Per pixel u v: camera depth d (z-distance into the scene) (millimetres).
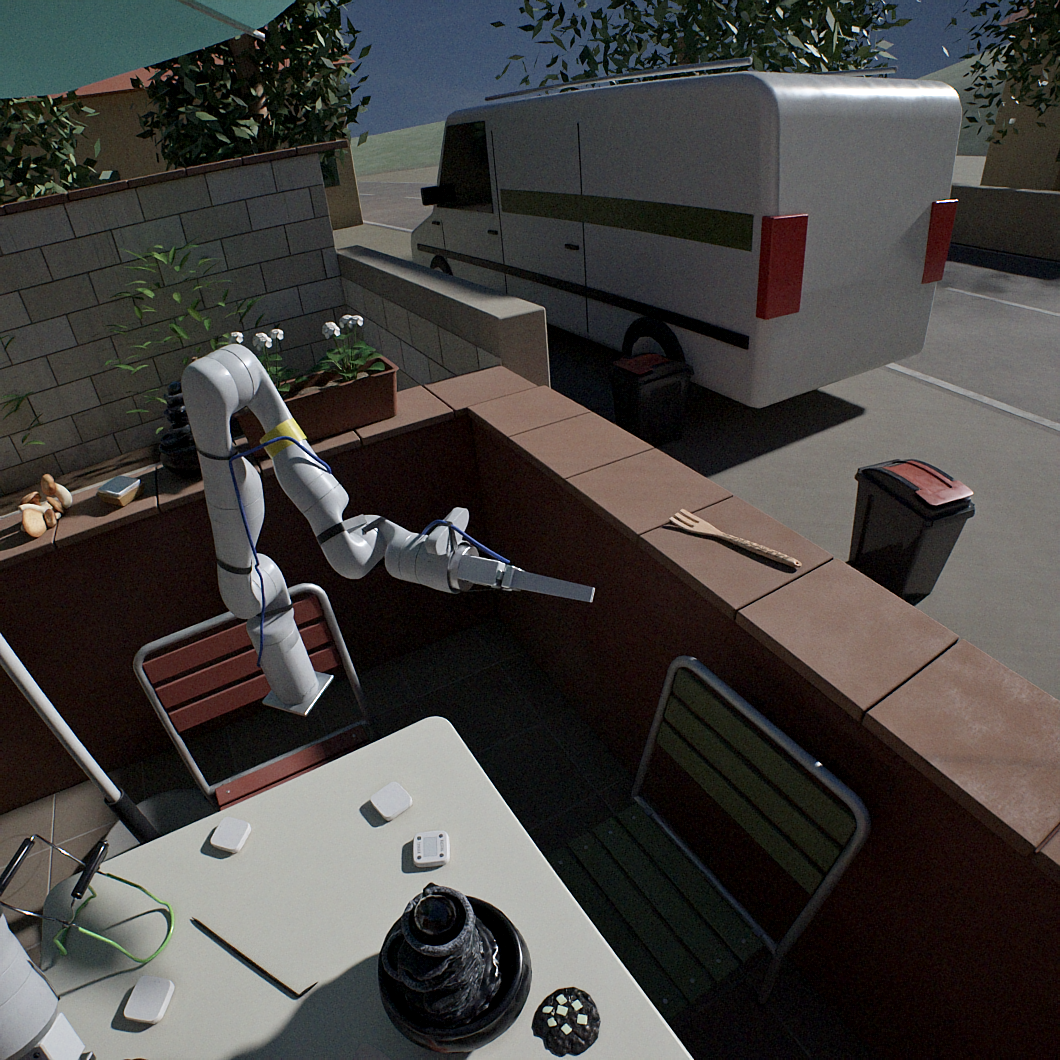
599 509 1495
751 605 1168
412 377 3349
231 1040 762
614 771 1938
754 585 1213
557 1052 733
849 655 1038
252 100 4319
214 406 836
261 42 4394
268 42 4370
